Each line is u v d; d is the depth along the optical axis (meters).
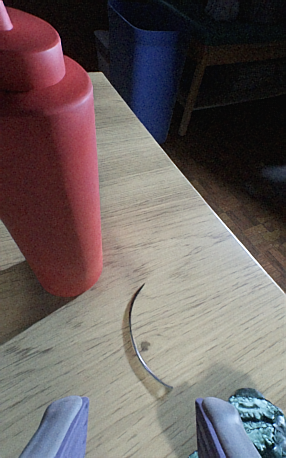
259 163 1.707
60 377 0.161
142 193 0.280
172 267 0.223
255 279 0.228
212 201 1.396
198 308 0.202
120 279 0.208
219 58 1.469
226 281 0.222
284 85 2.104
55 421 0.071
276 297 0.220
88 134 0.093
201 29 1.303
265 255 1.201
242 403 0.155
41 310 0.184
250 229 1.298
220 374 0.176
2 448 0.141
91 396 0.158
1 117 0.069
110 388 0.161
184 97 1.744
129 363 0.171
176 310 0.198
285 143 1.921
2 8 0.072
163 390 0.165
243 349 0.188
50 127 0.076
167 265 0.224
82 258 0.151
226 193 1.458
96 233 0.149
